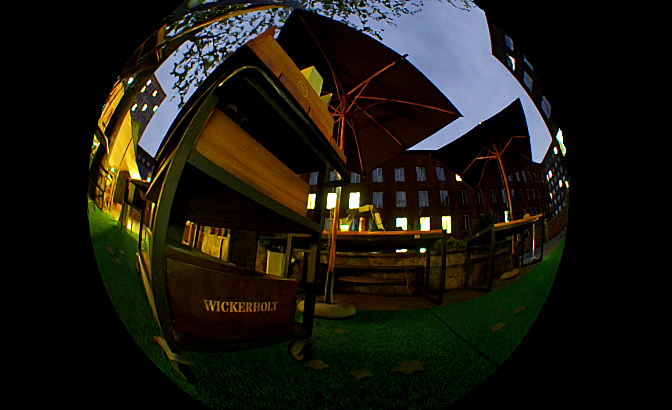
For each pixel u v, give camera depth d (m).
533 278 0.364
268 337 0.313
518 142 1.413
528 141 1.098
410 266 2.245
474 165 2.490
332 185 0.609
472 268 2.090
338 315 1.076
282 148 0.610
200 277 0.243
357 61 1.373
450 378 0.125
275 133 0.536
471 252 2.203
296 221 0.465
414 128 2.020
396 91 1.670
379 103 1.886
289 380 0.274
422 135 2.034
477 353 0.168
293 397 0.180
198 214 0.603
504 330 0.159
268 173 0.445
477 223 2.667
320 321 1.031
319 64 1.497
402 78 1.409
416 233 1.608
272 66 0.323
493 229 1.283
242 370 0.257
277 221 0.486
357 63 1.404
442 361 0.270
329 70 1.613
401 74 1.356
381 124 2.231
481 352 0.157
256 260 3.349
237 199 0.350
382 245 2.388
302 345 0.421
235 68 0.279
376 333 0.786
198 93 0.346
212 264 0.456
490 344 0.161
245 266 2.726
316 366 0.387
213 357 0.253
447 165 2.486
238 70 0.223
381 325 0.939
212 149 0.298
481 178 2.745
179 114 0.407
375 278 2.446
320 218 0.577
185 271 0.216
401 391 0.171
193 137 0.220
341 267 2.634
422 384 0.174
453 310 0.930
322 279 2.861
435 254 2.458
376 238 1.720
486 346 0.172
